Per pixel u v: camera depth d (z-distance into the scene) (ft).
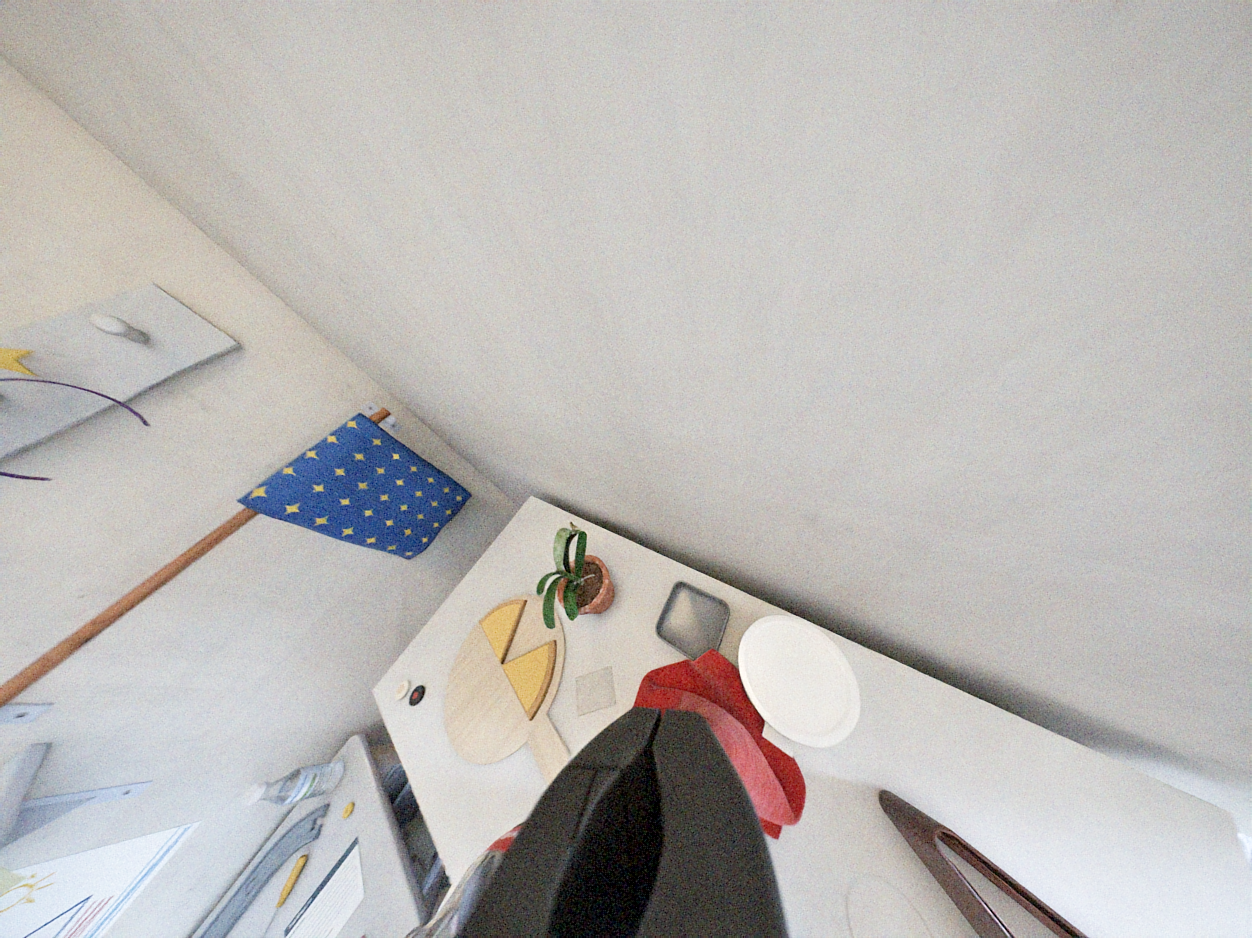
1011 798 0.636
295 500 1.555
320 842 1.857
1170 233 0.188
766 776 0.597
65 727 1.319
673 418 0.603
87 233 1.116
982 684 0.814
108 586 1.324
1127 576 0.374
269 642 1.815
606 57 0.256
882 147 0.219
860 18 0.186
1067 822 0.598
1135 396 0.251
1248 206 0.171
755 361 0.409
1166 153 0.171
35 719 1.257
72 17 0.599
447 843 0.899
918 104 0.199
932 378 0.316
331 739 2.234
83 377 1.148
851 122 0.218
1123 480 0.300
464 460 2.589
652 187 0.313
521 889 0.181
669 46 0.234
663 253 0.360
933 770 0.692
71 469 1.195
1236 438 0.240
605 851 0.234
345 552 2.028
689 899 0.166
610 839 0.241
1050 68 0.169
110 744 1.427
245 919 1.729
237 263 1.403
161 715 1.535
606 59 0.257
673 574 1.216
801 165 0.247
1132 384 0.246
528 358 0.714
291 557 1.806
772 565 0.923
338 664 2.154
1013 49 0.170
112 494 1.281
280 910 1.702
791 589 0.997
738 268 0.330
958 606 0.600
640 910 0.255
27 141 1.005
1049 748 0.660
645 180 0.311
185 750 1.633
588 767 0.268
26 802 1.278
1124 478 0.298
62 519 1.204
